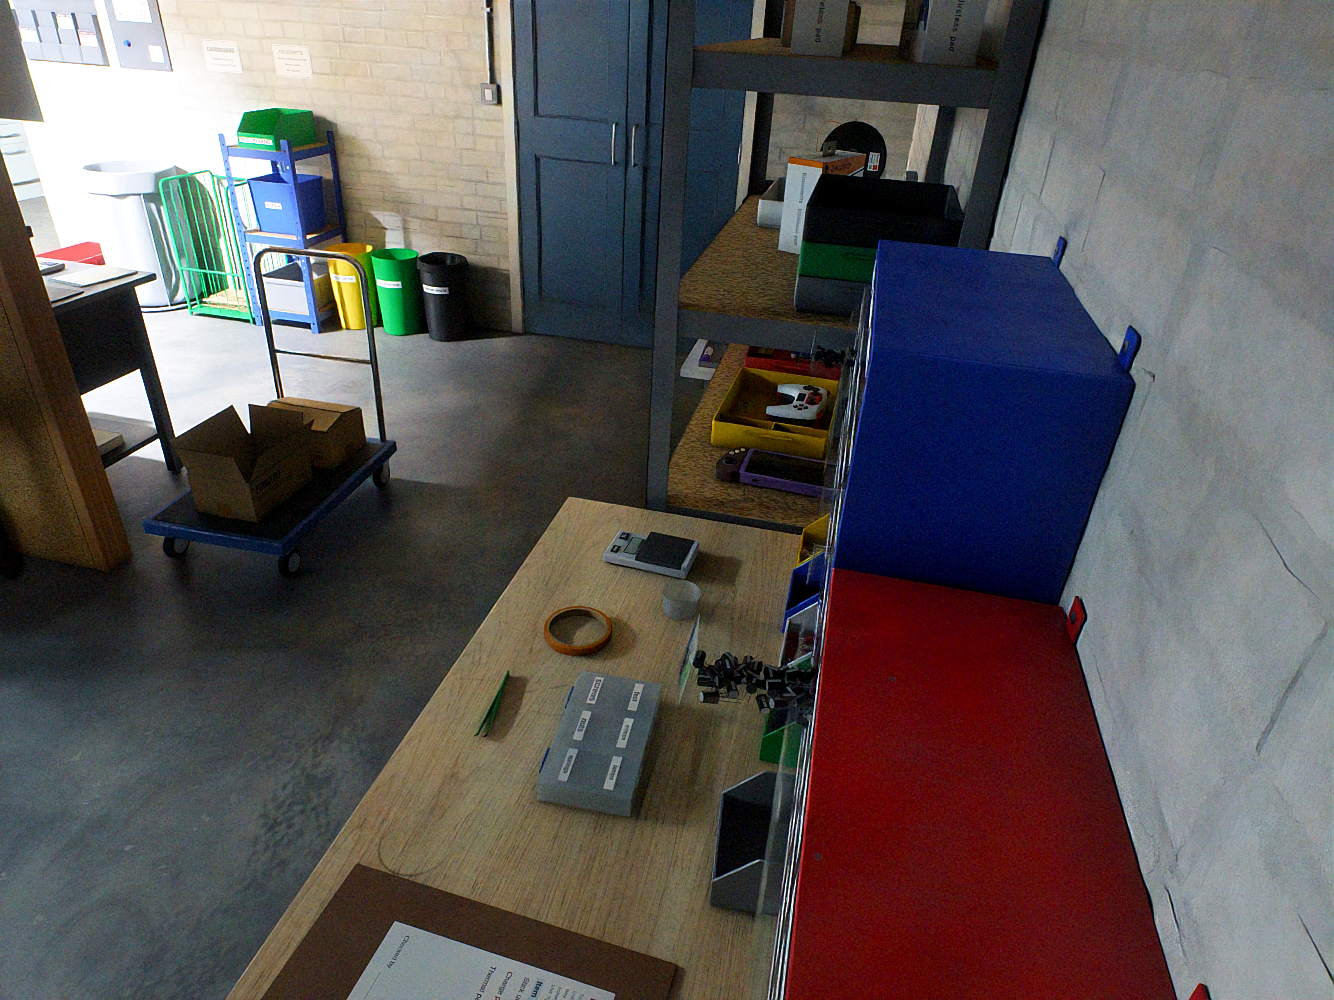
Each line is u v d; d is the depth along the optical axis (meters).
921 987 0.331
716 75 1.084
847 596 0.553
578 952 0.738
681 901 0.789
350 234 4.688
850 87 1.055
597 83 4.025
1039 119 0.917
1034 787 0.421
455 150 4.325
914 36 1.143
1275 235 0.354
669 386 1.307
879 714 0.460
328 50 4.228
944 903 0.363
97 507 2.562
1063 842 0.394
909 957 0.341
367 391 3.939
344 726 2.141
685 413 3.909
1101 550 0.504
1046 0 0.984
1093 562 0.515
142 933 1.650
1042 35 0.983
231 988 1.568
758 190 2.069
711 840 0.849
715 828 0.861
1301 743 0.282
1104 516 0.511
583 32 3.931
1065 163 0.756
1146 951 0.349
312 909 0.763
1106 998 0.331
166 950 1.624
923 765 0.430
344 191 4.574
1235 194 0.399
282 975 0.708
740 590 1.219
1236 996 0.293
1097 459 0.516
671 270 1.217
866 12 3.621
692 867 0.821
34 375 2.314
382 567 2.740
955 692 0.479
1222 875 0.314
